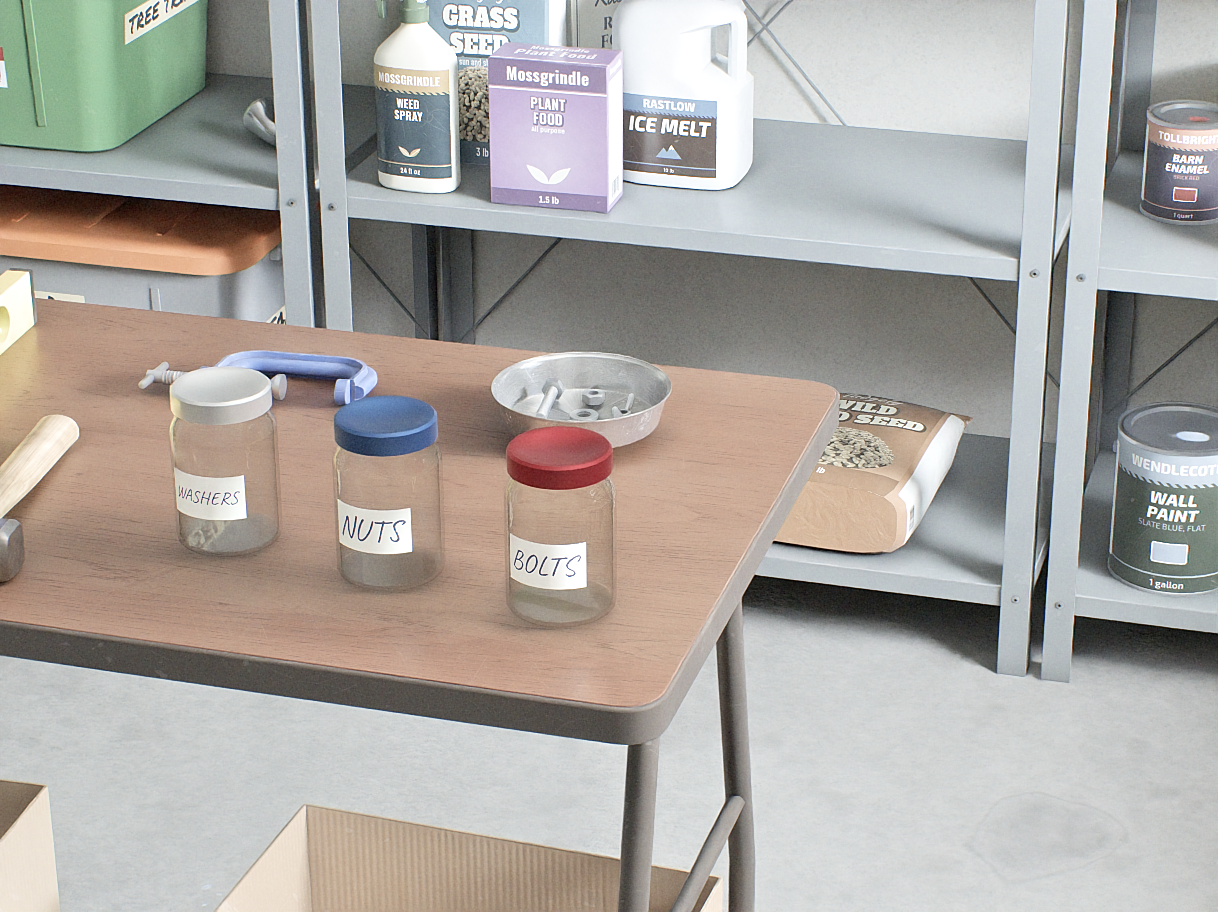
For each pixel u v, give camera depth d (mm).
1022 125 3746
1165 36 3645
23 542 2146
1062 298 3825
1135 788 3285
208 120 3830
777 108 3834
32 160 3676
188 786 3300
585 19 3642
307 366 2478
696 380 2480
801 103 3821
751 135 3591
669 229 3432
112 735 3409
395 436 2056
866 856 3154
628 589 2112
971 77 3740
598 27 3661
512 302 4065
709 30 3528
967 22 3712
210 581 2127
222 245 3695
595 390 2404
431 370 2504
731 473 2301
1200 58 3643
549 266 4025
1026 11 3684
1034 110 3241
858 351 3941
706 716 3444
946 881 3107
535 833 3202
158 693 3504
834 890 3092
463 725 3427
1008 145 3713
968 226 3426
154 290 3724
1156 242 3371
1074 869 3128
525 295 4054
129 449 2351
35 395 2457
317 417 2410
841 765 3336
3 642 2077
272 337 2578
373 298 4127
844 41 3770
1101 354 3840
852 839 3187
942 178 3592
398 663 2008
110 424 2398
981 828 3207
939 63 3745
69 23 3613
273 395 2429
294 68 3488
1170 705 3464
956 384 3918
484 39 3578
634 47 3498
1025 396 3382
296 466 2318
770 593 3744
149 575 2137
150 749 3378
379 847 2654
